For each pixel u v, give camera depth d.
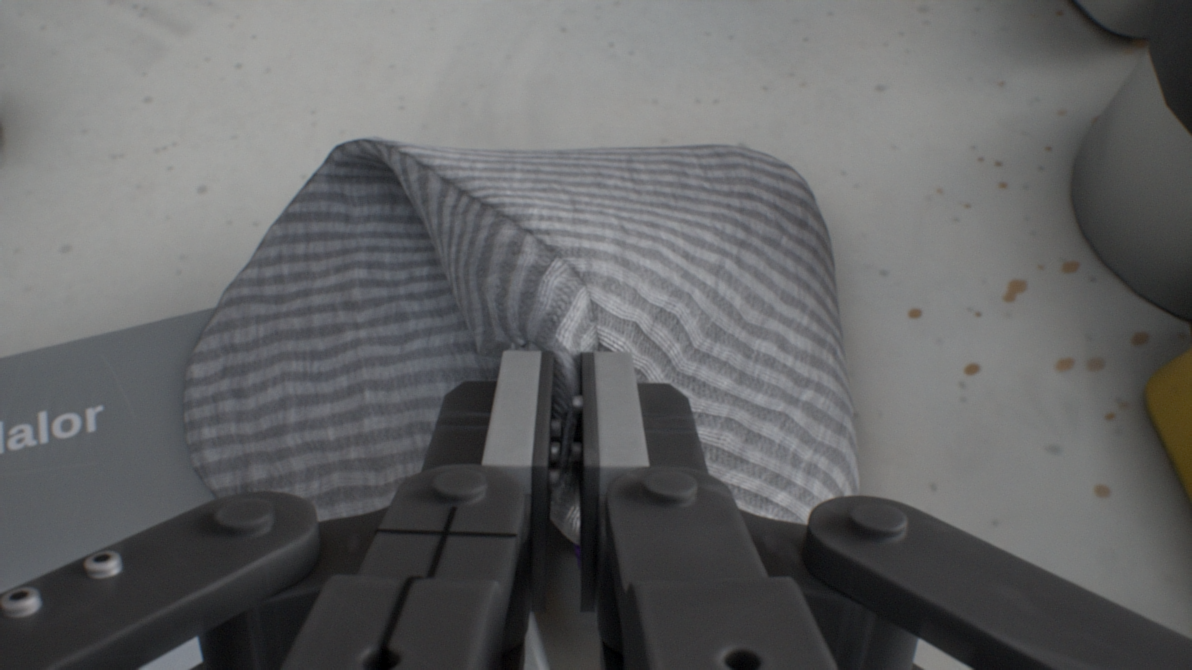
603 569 0.095
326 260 0.185
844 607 0.086
